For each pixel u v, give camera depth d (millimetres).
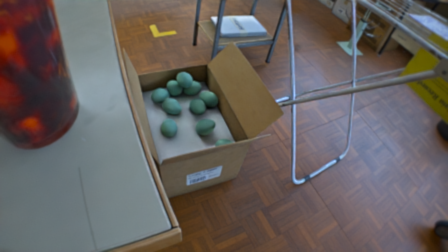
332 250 826
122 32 1531
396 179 1108
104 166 135
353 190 1027
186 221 826
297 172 1047
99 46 210
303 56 1702
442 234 904
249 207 905
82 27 228
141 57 1379
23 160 123
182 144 837
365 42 2160
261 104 790
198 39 1601
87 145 141
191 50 1502
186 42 1554
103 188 126
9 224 99
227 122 925
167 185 781
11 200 106
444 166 1241
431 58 448
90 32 223
